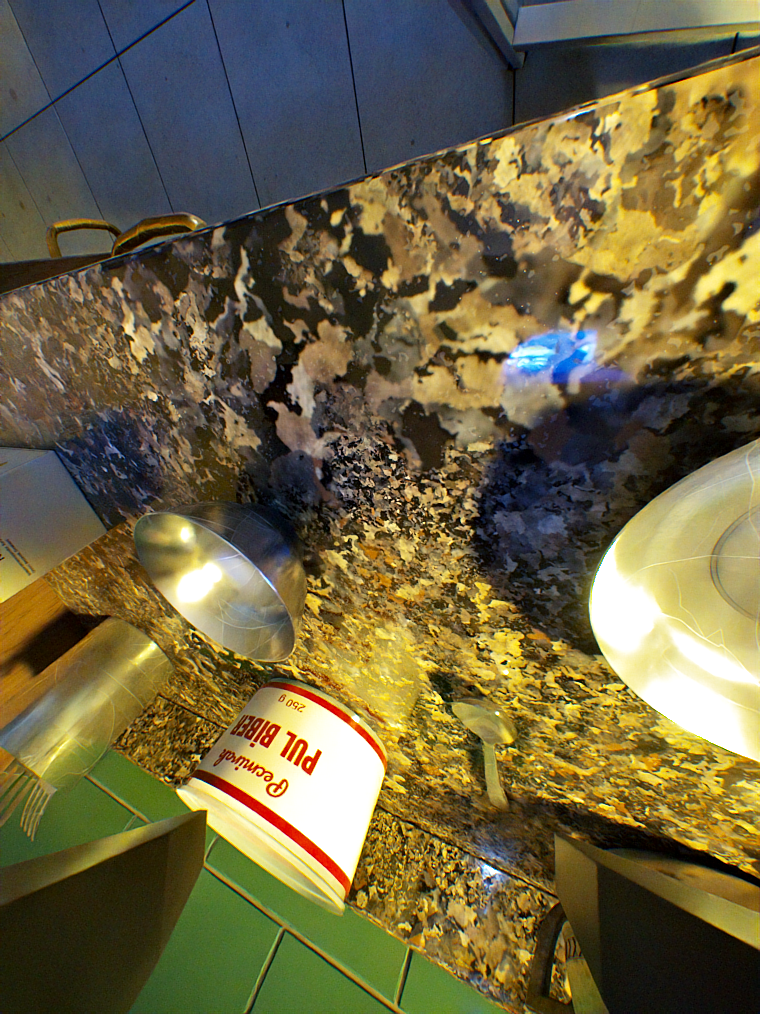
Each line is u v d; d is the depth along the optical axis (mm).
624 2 507
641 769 170
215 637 197
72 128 1096
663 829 187
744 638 108
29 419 239
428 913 297
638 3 503
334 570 187
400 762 282
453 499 134
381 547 164
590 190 78
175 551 191
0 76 1104
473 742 220
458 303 100
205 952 321
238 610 204
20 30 1008
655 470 101
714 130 67
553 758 194
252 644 192
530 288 91
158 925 61
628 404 96
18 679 454
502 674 175
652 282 82
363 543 167
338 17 733
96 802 435
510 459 117
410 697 223
